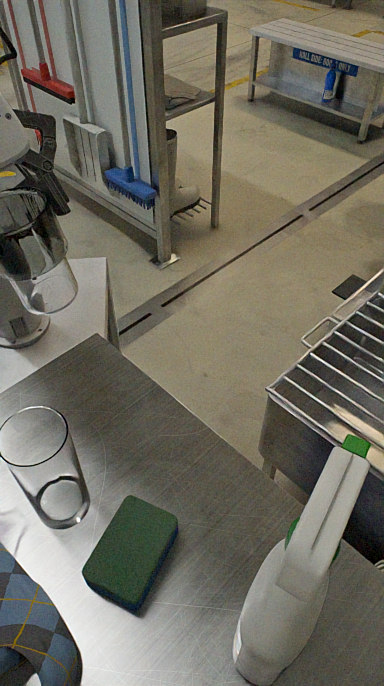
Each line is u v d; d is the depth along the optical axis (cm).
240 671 43.7
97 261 113.9
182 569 51.2
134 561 48.6
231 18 490.9
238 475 58.4
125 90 178.8
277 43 329.9
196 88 203.7
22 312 92.2
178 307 206.1
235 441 162.6
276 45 331.2
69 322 100.3
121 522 51.3
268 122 328.3
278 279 218.7
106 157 204.0
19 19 203.3
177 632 47.3
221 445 61.2
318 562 26.4
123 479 58.0
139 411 64.6
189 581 50.4
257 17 493.7
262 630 36.0
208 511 55.4
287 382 119.2
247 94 360.3
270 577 35.3
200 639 46.9
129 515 51.8
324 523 27.4
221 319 201.4
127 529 50.8
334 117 334.1
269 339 193.9
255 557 52.0
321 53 293.6
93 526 54.2
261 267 224.3
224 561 51.7
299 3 530.0
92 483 57.7
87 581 48.2
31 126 46.0
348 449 30.6
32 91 226.5
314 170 284.9
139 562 48.5
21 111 45.0
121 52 169.7
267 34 312.3
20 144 44.1
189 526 54.3
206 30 463.9
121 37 165.8
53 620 46.3
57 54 197.2
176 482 57.8
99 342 72.9
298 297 210.7
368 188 271.6
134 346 191.0
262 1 534.9
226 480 58.0
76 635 47.1
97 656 45.9
